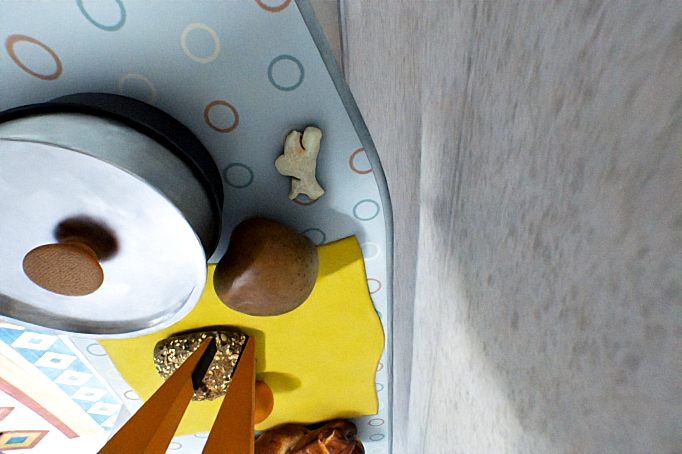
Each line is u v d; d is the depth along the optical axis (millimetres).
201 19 235
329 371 479
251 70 255
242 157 293
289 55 251
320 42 250
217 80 258
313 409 532
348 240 350
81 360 1802
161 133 235
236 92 263
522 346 202
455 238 290
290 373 475
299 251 288
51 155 192
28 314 258
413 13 332
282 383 488
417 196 393
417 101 352
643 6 113
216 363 395
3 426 2041
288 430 534
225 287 286
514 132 184
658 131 109
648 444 133
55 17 232
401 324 605
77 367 1831
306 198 320
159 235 226
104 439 2266
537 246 176
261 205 321
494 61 195
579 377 157
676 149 106
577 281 149
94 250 229
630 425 137
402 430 757
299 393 505
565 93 143
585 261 143
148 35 239
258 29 241
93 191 205
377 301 406
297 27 241
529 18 161
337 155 297
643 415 131
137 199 210
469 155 243
